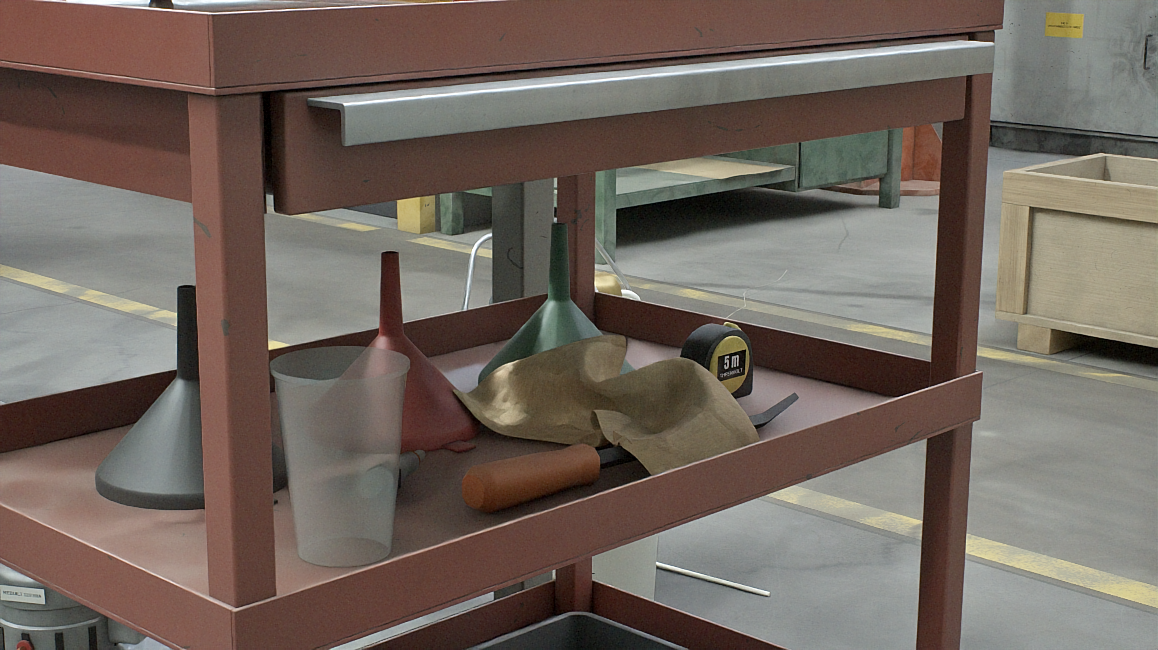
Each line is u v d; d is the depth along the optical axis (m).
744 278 4.787
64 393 1.525
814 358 1.735
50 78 1.180
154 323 4.242
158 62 1.026
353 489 1.407
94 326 4.211
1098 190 3.848
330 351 1.721
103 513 1.349
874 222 5.629
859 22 1.398
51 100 1.183
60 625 1.885
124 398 1.567
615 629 1.847
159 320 4.271
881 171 5.822
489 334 1.866
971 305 1.586
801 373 1.749
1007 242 4.021
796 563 2.735
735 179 5.338
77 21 1.079
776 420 1.600
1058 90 7.081
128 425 1.573
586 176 1.886
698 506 1.353
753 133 1.331
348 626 1.125
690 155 1.285
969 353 1.596
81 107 1.159
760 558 2.755
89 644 1.901
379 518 1.341
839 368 1.716
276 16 1.013
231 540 1.058
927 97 1.483
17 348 4.002
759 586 2.643
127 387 1.567
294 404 1.641
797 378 1.740
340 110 1.020
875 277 4.810
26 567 1.231
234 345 1.034
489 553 1.203
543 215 1.984
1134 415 3.534
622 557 2.460
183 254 5.061
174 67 1.016
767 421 1.570
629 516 1.298
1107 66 6.922
